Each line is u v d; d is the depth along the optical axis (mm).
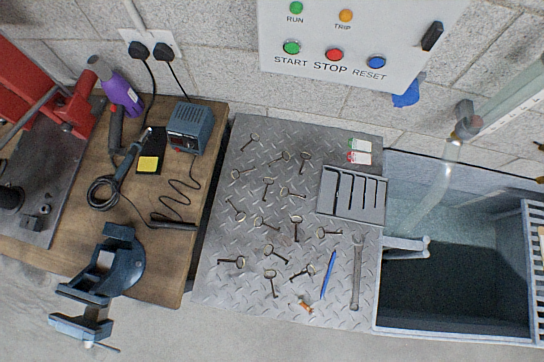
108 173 715
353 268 682
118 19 524
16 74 466
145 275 626
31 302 1383
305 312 646
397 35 310
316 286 667
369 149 794
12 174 701
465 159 838
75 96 601
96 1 477
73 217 672
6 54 435
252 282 670
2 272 1436
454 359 1296
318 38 344
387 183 755
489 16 361
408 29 297
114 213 677
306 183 759
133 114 751
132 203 627
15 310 1363
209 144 744
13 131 462
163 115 776
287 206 737
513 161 772
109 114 780
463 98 568
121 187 701
